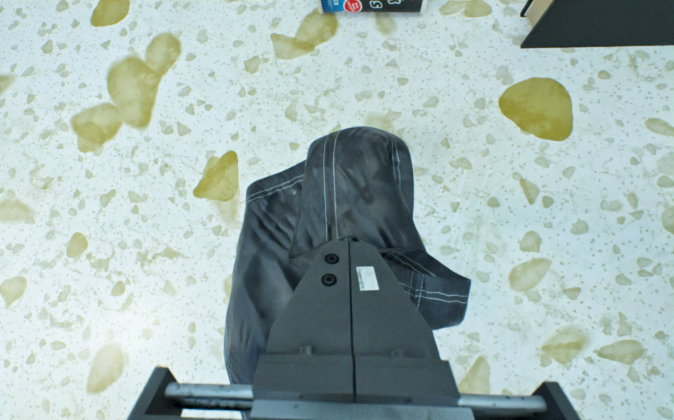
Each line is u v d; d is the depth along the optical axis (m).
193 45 0.306
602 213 0.223
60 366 0.262
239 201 0.266
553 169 0.234
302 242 0.239
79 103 0.313
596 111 0.237
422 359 0.097
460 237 0.234
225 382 0.239
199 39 0.306
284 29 0.293
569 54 0.248
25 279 0.283
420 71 0.265
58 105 0.316
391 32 0.276
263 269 0.236
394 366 0.095
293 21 0.294
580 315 0.213
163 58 0.308
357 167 0.230
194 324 0.252
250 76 0.289
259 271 0.235
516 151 0.240
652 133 0.228
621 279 0.213
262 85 0.285
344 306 0.123
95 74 0.317
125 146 0.295
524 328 0.216
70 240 0.284
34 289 0.280
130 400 0.247
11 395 0.263
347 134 0.241
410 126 0.257
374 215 0.228
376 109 0.264
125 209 0.281
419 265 0.219
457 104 0.254
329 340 0.109
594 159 0.231
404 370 0.094
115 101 0.307
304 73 0.281
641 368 0.202
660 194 0.220
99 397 0.252
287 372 0.093
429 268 0.222
